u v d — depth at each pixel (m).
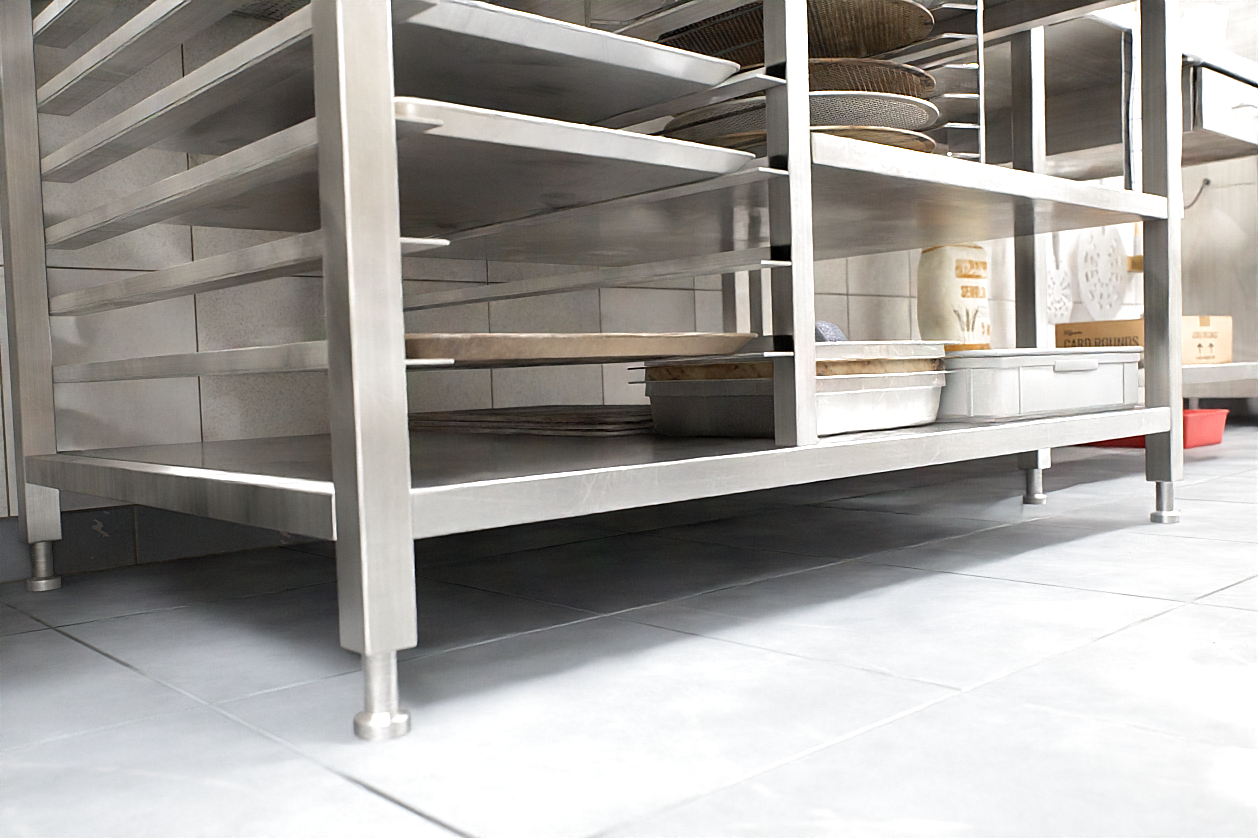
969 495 2.059
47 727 0.828
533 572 1.409
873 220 1.518
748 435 1.227
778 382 1.081
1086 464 2.578
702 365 1.242
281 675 0.951
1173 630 1.004
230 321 1.652
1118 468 2.463
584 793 0.662
